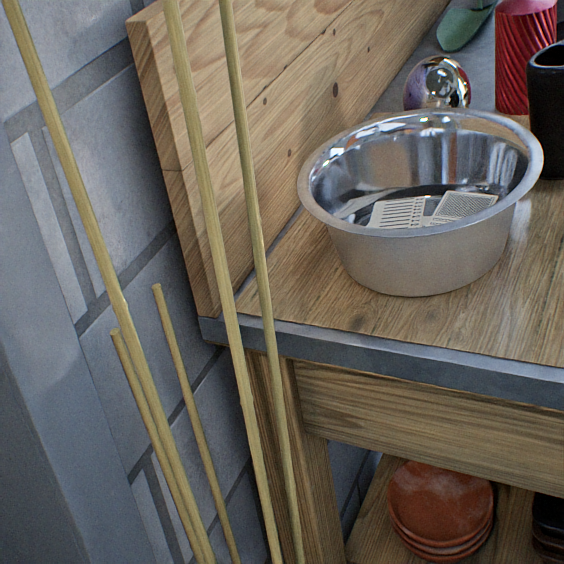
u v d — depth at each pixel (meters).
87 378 0.568
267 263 0.725
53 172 0.532
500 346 0.569
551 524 0.763
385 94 1.000
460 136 0.725
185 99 0.427
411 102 0.825
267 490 0.600
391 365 0.598
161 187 0.646
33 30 0.503
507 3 0.844
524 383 0.545
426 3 1.134
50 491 0.564
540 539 0.778
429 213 0.738
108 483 0.603
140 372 0.512
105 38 0.567
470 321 0.599
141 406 0.609
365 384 0.670
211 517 0.777
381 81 0.992
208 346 0.740
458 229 0.586
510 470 0.640
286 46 0.742
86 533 0.584
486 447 0.640
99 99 0.566
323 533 0.815
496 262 0.648
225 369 0.775
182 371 0.652
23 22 0.389
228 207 0.670
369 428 0.696
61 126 0.420
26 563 0.656
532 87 0.699
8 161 0.481
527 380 0.543
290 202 0.782
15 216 0.490
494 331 0.584
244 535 0.848
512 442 0.623
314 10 0.791
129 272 0.619
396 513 0.888
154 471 0.679
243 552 0.850
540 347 0.560
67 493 0.560
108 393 0.608
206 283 0.653
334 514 0.840
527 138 0.655
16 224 0.491
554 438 0.601
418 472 0.938
